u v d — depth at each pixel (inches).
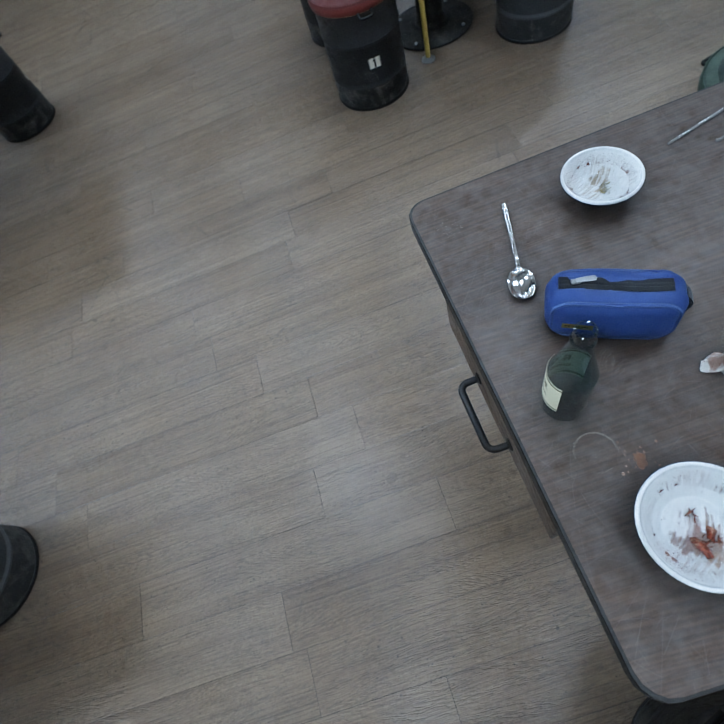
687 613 22.00
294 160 84.02
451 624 48.74
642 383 26.83
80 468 66.43
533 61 81.59
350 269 71.03
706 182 31.43
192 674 52.04
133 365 72.22
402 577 51.60
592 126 72.62
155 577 57.52
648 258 30.01
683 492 23.62
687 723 33.80
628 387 26.90
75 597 58.63
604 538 24.01
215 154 89.54
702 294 28.26
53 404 72.35
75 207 91.95
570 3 80.28
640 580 22.93
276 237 77.05
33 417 72.12
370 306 67.43
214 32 108.49
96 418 69.49
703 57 73.69
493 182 35.33
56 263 86.12
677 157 32.75
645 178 32.59
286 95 92.55
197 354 70.45
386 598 51.07
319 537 55.32
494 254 32.62
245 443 62.52
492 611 48.44
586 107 74.53
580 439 26.27
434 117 80.96
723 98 34.04
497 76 81.95
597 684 44.16
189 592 55.90
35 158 102.37
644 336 26.92
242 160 87.11
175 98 100.46
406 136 80.47
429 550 52.16
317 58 95.54
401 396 60.57
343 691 48.29
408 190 75.21
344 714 47.44
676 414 25.75
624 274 25.97
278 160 84.97
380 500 55.60
